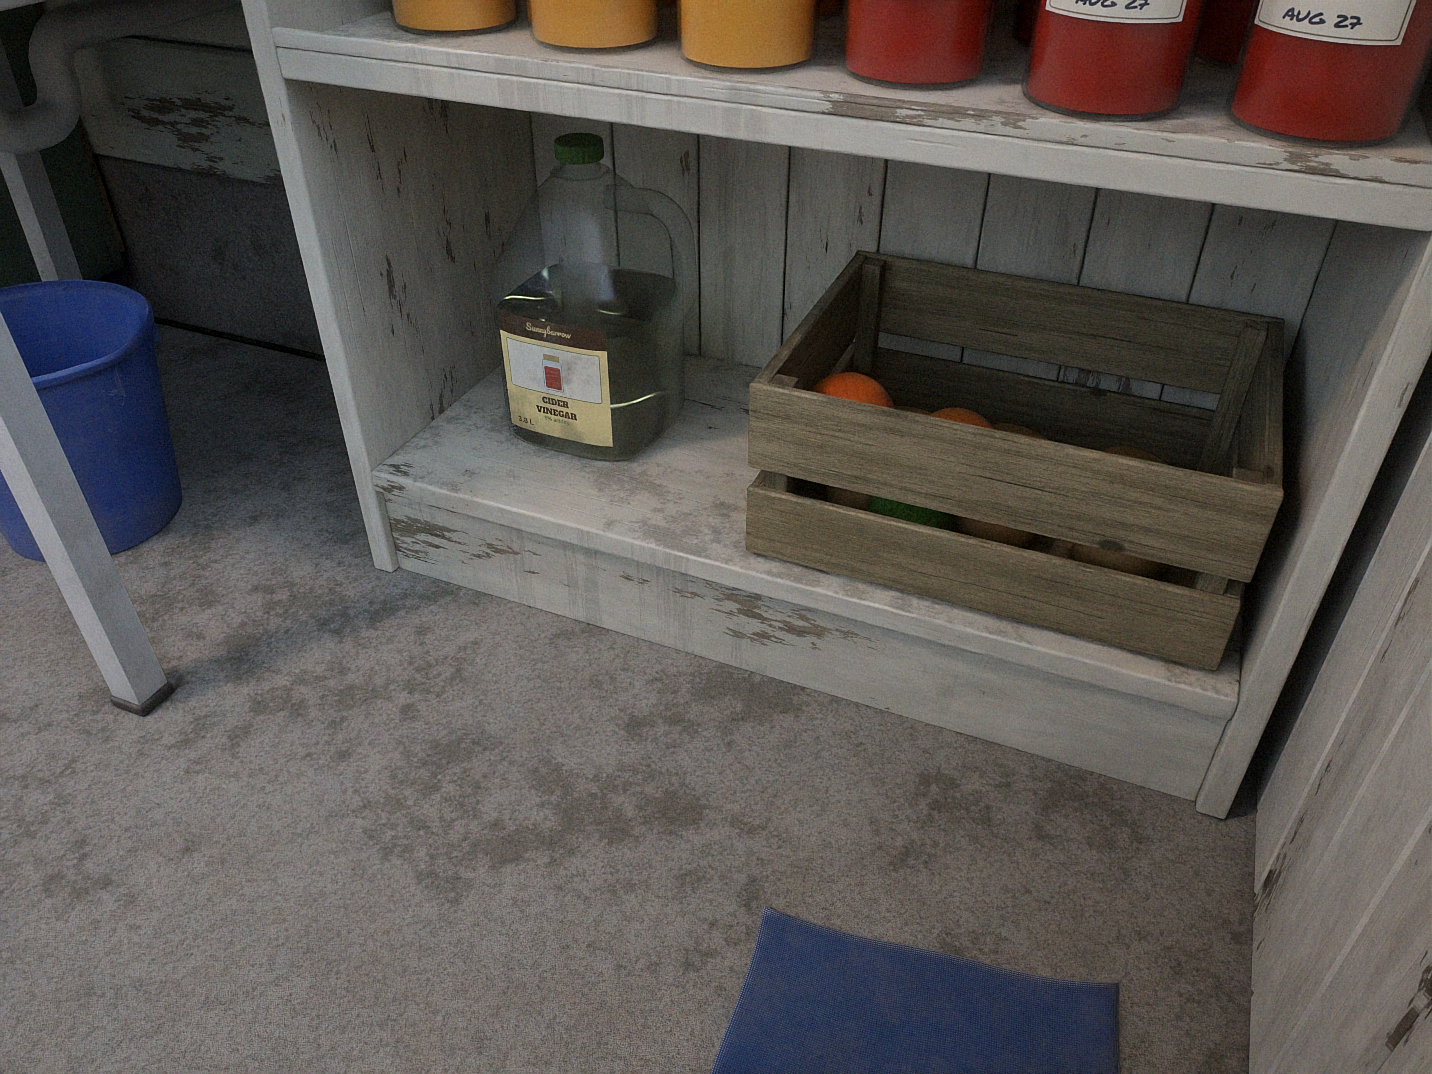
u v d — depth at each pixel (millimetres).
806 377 890
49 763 868
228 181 1310
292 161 821
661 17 848
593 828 819
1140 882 783
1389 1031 468
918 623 835
